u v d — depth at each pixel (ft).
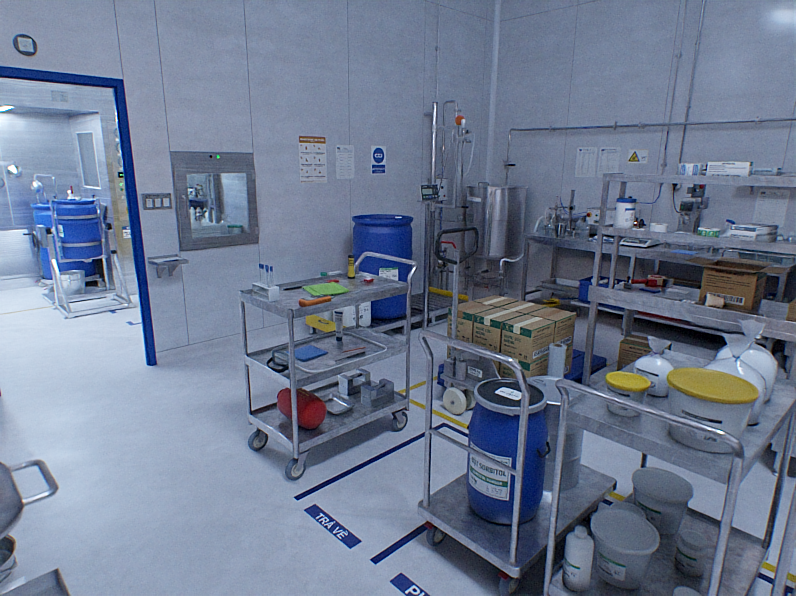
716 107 15.981
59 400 11.938
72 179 22.429
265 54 14.490
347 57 16.340
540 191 20.690
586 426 5.292
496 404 6.651
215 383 12.898
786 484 9.125
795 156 14.829
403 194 19.105
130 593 6.704
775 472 9.384
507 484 6.771
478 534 6.843
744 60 15.296
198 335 14.689
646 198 17.870
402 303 16.384
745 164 9.003
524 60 20.241
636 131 17.739
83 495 8.618
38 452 9.852
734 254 15.015
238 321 15.464
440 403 11.959
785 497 8.772
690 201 15.188
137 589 6.765
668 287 11.847
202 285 14.492
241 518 8.093
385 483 8.993
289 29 14.839
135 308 19.187
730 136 15.848
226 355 14.726
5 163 20.778
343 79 16.391
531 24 19.792
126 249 20.594
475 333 12.013
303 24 15.106
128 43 12.174
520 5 19.982
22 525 7.920
